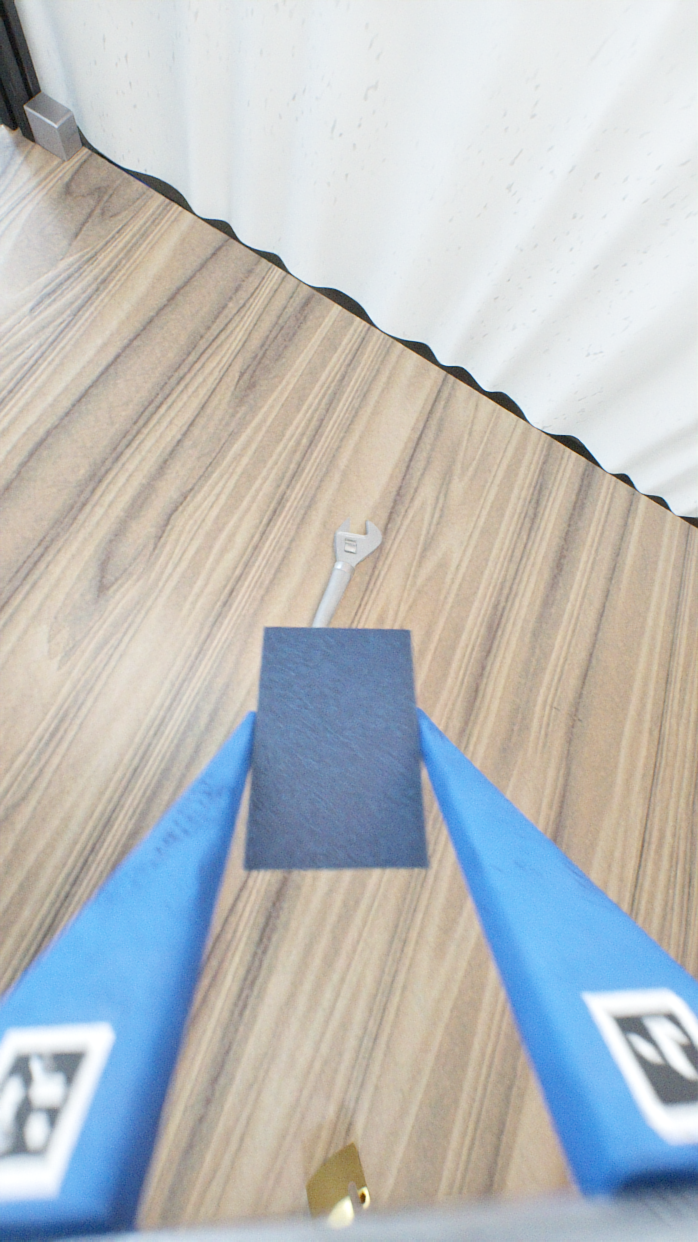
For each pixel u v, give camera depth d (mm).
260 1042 385
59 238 501
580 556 616
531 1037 86
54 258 494
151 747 413
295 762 174
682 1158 62
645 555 653
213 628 453
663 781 570
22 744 385
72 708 402
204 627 451
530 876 108
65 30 449
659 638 624
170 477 476
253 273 567
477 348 599
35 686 397
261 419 523
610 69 341
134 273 518
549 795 519
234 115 462
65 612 417
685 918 534
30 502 430
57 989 82
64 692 403
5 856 364
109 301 501
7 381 450
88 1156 62
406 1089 409
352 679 190
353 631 200
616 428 619
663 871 540
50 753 389
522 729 529
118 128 510
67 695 403
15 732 385
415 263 512
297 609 483
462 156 412
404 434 577
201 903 104
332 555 509
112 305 501
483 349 596
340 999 410
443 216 461
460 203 448
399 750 178
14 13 439
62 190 516
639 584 636
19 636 402
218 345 529
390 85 401
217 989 385
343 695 187
